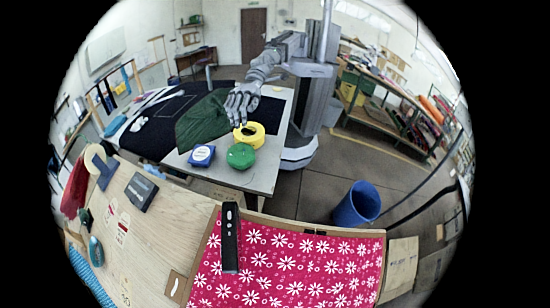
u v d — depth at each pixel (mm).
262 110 508
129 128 481
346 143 1532
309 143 1138
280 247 184
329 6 310
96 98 810
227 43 3173
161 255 172
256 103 320
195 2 1676
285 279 152
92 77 570
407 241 665
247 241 189
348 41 2209
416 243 601
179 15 1627
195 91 653
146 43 1391
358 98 1697
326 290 133
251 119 470
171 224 214
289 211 1040
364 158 1391
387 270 563
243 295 135
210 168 345
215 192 823
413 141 1313
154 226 205
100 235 144
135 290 101
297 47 575
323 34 475
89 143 422
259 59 375
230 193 823
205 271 154
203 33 2882
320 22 487
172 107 557
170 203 240
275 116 484
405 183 1147
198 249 176
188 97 610
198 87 690
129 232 182
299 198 1107
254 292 139
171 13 1366
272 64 395
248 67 3440
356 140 1582
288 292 138
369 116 1577
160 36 1605
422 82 1565
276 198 1108
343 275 144
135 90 1456
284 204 1077
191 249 191
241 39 3034
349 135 1635
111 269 103
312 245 183
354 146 1508
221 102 486
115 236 163
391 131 1453
